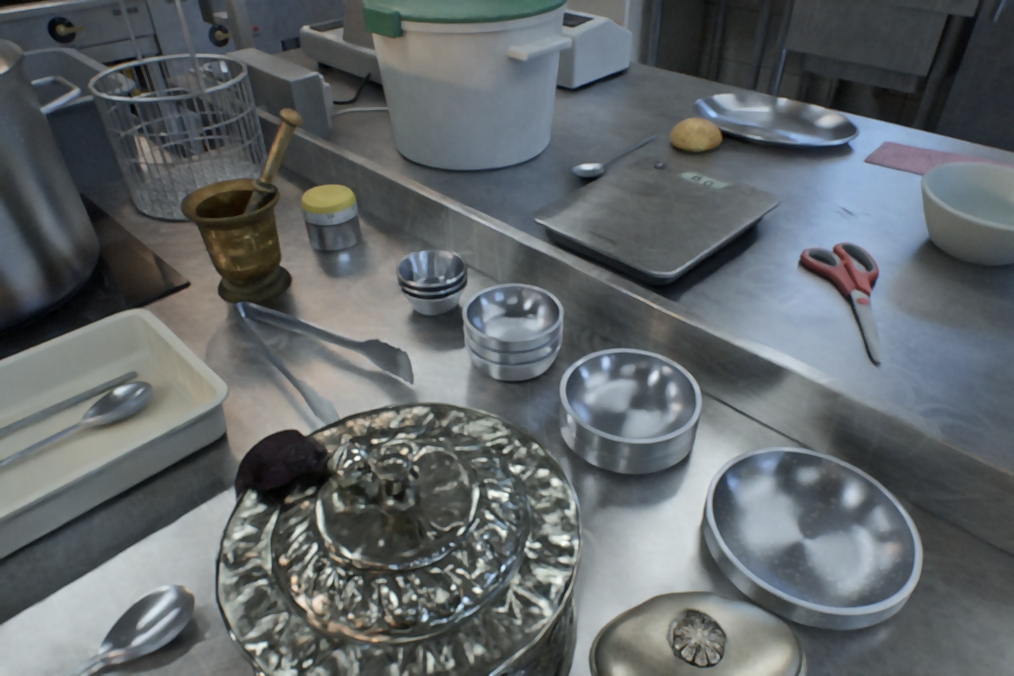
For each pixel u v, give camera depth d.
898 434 0.492
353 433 0.440
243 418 0.589
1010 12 1.695
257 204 0.703
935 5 1.837
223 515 0.508
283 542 0.359
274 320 0.685
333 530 0.354
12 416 0.591
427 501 0.367
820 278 0.751
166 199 0.924
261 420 0.587
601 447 0.516
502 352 0.595
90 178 1.041
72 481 0.480
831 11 2.022
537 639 0.331
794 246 0.806
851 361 0.639
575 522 0.386
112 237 0.835
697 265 0.776
